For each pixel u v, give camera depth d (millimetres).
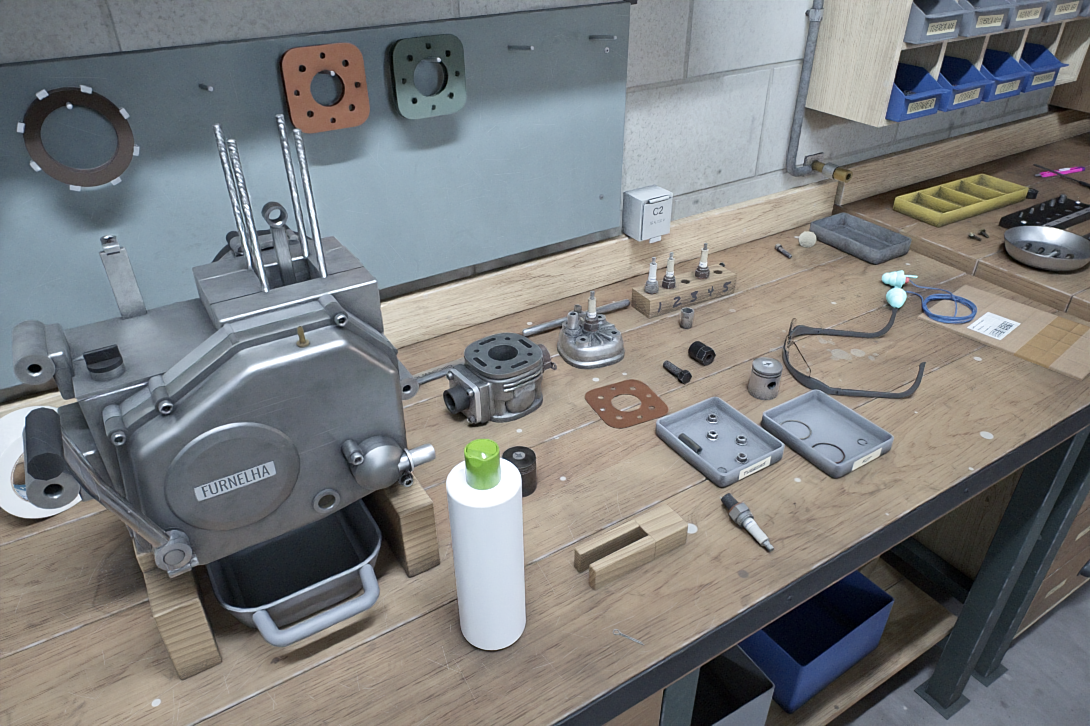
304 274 702
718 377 1075
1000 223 1469
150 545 586
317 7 884
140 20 799
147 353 612
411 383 757
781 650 1324
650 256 1338
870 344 1147
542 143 1099
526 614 733
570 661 689
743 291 1296
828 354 1124
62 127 781
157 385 575
